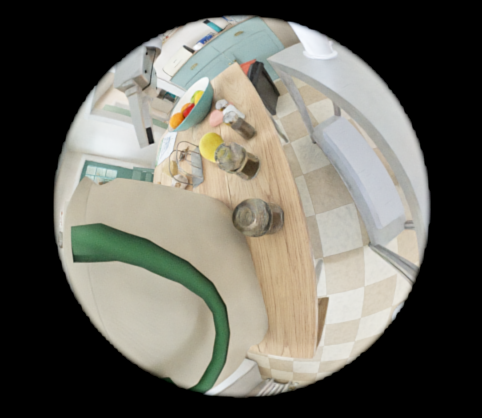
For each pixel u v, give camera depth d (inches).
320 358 20.21
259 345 8.84
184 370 2.57
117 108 62.01
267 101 36.65
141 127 5.01
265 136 10.99
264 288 9.71
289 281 8.62
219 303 5.15
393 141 4.38
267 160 10.71
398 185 17.96
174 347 3.41
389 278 16.46
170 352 3.06
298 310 7.72
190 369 2.81
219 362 2.89
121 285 3.73
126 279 4.04
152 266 3.34
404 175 4.22
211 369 2.41
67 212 2.26
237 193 12.26
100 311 2.06
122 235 2.93
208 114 17.16
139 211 5.38
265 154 10.86
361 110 5.86
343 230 28.44
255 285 9.69
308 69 8.37
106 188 4.50
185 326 4.64
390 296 14.03
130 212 5.04
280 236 9.52
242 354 6.05
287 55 9.81
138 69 2.41
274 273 9.42
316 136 28.98
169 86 46.25
